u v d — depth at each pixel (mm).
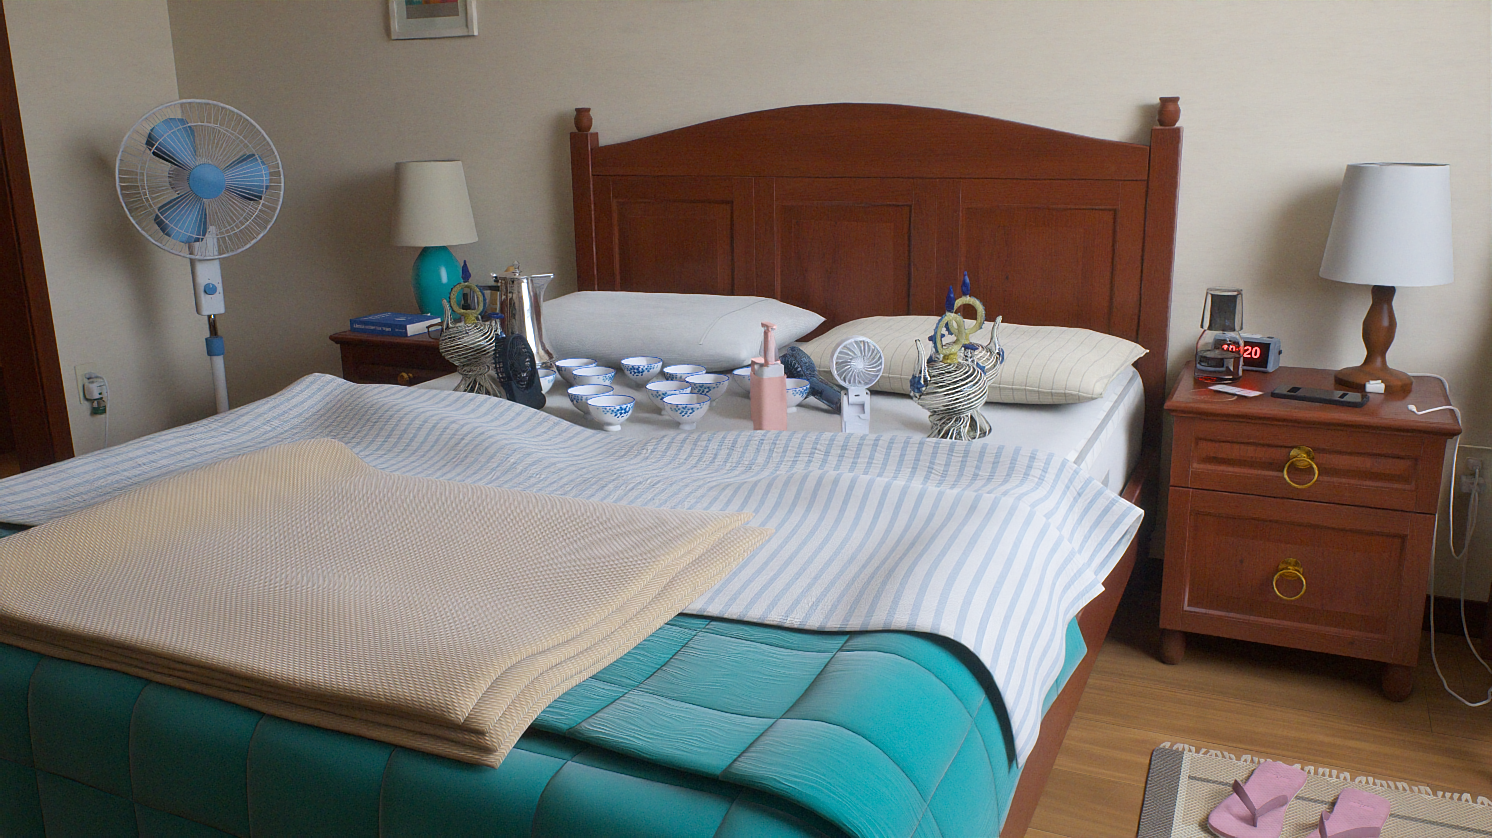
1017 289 2679
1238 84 2444
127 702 1174
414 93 3320
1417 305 2399
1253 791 1919
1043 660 1345
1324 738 2109
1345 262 2238
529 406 2219
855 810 936
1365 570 2168
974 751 1118
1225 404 2202
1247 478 2218
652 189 3009
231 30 3548
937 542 1412
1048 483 1718
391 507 1597
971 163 2652
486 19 3166
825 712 1048
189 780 1135
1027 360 2205
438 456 1870
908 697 1096
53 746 1223
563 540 1460
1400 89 2325
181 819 1151
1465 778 1976
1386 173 2174
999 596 1323
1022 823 1481
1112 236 2572
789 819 935
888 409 2247
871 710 1057
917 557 1368
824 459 1861
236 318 3815
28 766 1249
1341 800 1887
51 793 1242
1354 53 2344
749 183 2893
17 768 1258
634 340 2524
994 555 1391
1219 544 2268
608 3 3005
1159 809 1898
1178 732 2140
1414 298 2398
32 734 1236
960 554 1372
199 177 3185
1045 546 1494
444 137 3311
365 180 3464
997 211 2664
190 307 3811
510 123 3209
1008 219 2654
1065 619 1483
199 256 3285
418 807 1021
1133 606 2677
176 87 3690
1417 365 2424
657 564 1335
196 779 1131
